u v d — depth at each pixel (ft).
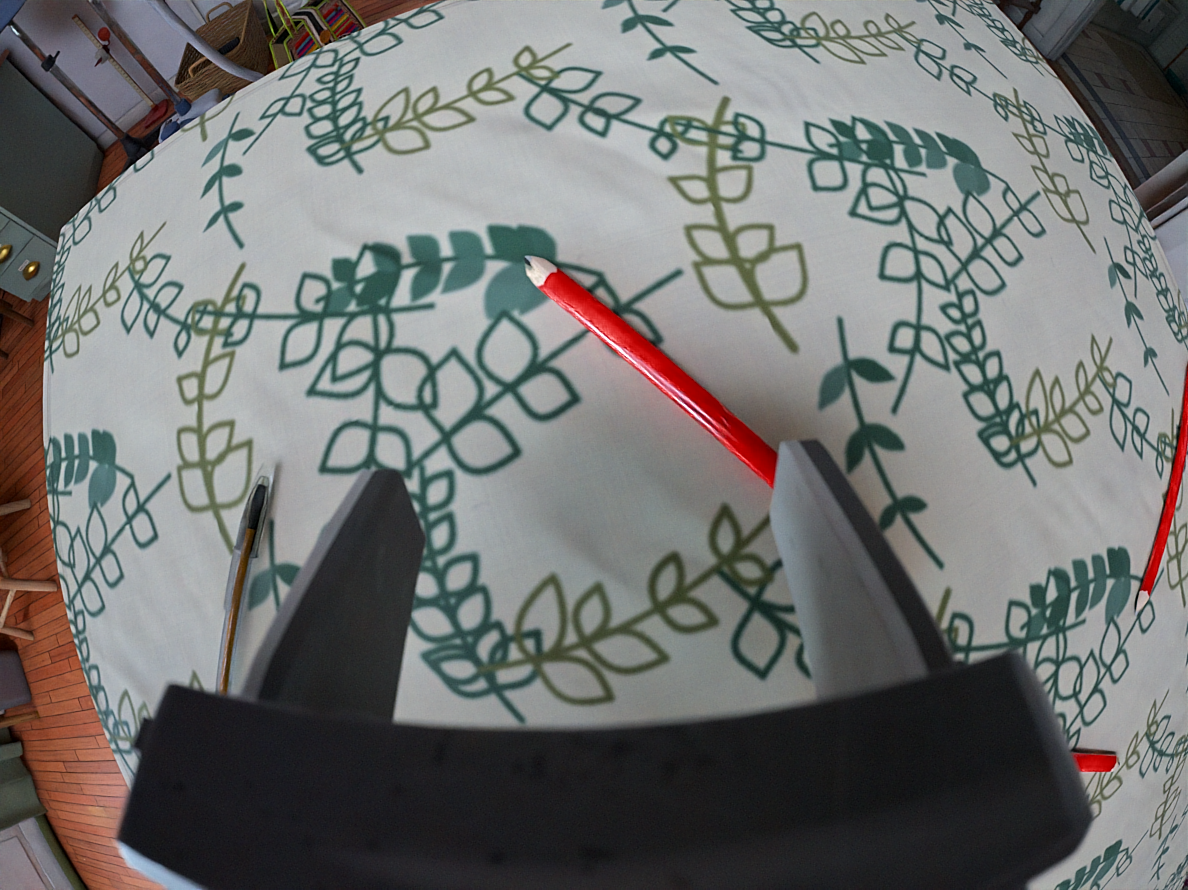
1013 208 0.648
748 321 0.605
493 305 0.605
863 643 0.209
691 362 0.597
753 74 0.670
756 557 0.565
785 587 0.560
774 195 0.633
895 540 0.568
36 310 3.386
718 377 0.595
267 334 0.600
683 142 0.644
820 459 0.303
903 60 0.693
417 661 0.544
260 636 0.542
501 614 0.554
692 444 0.583
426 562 0.561
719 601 0.558
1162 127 4.177
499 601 0.556
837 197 0.636
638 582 0.561
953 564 0.564
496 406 0.587
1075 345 0.613
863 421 0.589
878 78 0.680
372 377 0.592
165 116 3.731
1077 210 0.658
